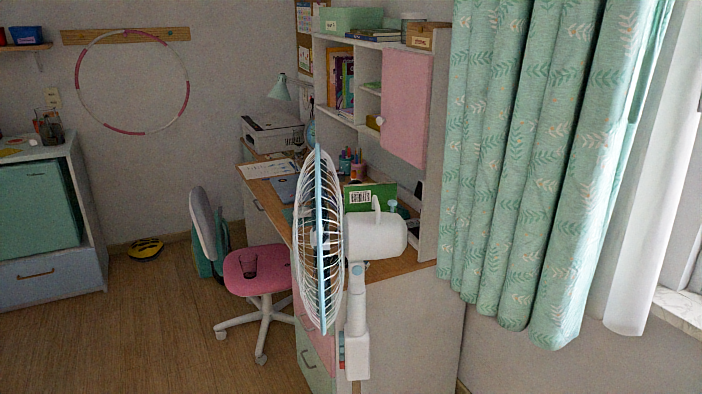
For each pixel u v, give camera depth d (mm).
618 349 1195
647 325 1108
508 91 837
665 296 1012
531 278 897
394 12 1879
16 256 2354
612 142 712
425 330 1699
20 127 2543
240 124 3076
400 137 1479
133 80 2697
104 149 2771
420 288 1599
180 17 2679
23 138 2419
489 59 878
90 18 2493
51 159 2276
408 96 1391
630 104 722
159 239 3122
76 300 2567
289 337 2281
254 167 2419
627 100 697
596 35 735
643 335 1122
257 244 2705
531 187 825
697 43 717
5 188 2218
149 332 2319
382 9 1867
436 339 1748
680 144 781
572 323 906
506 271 948
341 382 1606
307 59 2860
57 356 2167
